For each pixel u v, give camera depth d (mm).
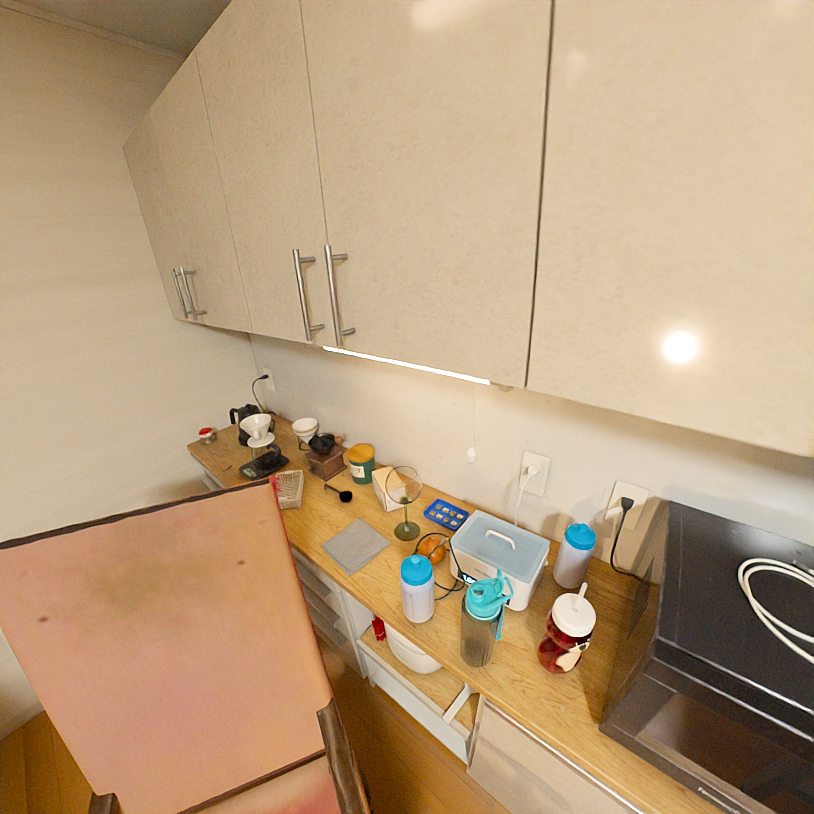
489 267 398
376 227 478
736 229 244
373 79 385
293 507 1048
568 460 768
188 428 1438
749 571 447
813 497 486
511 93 304
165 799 597
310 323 674
